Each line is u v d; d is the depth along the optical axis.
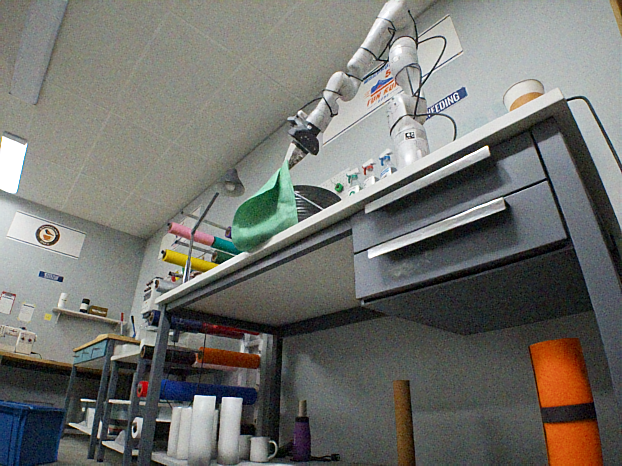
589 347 1.045
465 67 1.820
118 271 4.831
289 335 2.021
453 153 0.712
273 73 2.681
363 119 2.322
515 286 0.696
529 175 0.608
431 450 1.306
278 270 1.298
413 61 1.066
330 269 1.286
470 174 0.700
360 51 1.181
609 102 1.221
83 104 2.910
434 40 2.062
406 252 0.753
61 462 1.937
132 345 2.560
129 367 2.529
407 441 1.127
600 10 1.331
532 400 1.116
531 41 1.561
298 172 2.709
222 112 3.036
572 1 1.448
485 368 1.272
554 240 0.543
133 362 2.535
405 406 1.179
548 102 0.590
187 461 1.304
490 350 1.282
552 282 0.679
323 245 1.009
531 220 0.581
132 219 4.729
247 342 2.364
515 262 0.598
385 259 0.789
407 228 0.773
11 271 3.898
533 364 0.606
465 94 1.759
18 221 4.123
